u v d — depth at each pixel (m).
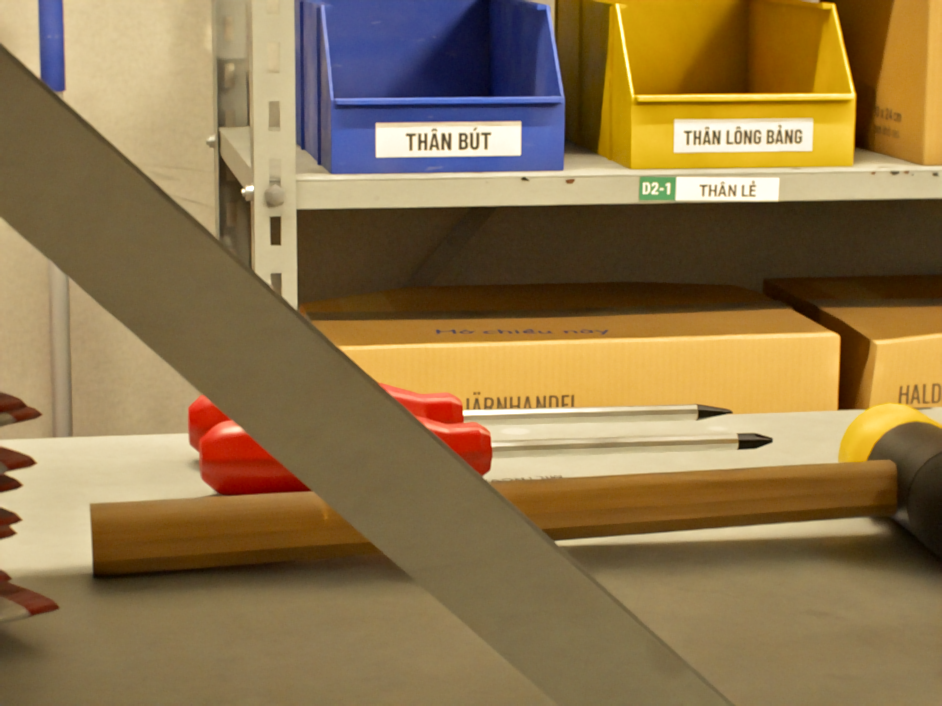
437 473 0.434
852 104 2.112
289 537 0.680
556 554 0.441
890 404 0.762
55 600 0.658
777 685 0.589
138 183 0.414
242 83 2.477
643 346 2.120
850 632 0.632
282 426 0.427
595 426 0.884
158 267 0.417
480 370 2.099
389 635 0.628
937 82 2.118
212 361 0.422
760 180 2.086
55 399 2.451
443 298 2.353
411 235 2.569
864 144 2.275
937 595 0.667
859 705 0.574
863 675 0.597
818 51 2.206
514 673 0.597
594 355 2.114
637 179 2.066
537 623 0.443
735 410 2.148
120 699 0.576
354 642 0.621
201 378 0.423
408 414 0.452
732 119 2.096
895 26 2.187
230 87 2.503
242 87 2.478
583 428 0.880
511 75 2.279
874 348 2.173
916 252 2.680
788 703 0.575
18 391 2.523
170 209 0.416
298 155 2.195
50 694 0.579
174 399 2.555
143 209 0.415
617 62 2.129
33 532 0.729
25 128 0.409
